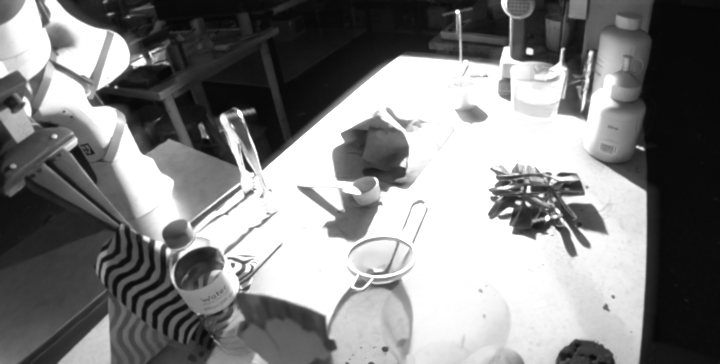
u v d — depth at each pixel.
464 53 1.190
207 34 2.267
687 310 1.199
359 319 0.434
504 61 0.759
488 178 0.598
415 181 0.616
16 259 0.753
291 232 0.562
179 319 0.384
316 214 0.586
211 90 3.465
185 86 1.729
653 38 3.302
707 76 2.578
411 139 0.702
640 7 0.714
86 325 0.632
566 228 0.493
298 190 0.638
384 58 3.458
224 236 0.566
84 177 0.365
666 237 1.476
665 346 0.587
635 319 0.371
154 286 0.372
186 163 0.970
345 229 0.553
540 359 0.361
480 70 0.917
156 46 2.297
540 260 0.460
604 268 0.432
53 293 0.657
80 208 0.347
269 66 2.160
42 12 0.395
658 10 4.049
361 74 3.229
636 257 0.435
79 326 0.621
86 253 0.741
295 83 3.273
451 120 0.748
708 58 2.841
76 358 0.420
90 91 0.681
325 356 0.194
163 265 0.376
